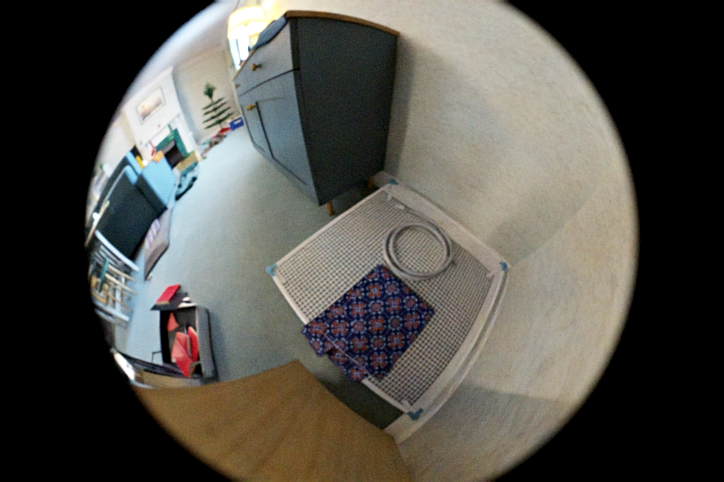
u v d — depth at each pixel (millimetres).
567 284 143
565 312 112
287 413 119
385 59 292
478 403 157
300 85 239
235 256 599
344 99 347
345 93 332
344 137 456
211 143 1566
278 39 126
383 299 395
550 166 200
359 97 371
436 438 130
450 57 208
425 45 215
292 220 719
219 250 610
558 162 168
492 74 168
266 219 721
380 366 305
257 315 471
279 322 468
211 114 1875
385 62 303
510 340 244
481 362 283
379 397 337
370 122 480
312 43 158
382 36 207
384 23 191
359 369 303
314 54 187
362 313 377
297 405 154
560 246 222
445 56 215
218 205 793
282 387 175
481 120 305
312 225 704
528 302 271
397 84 403
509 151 296
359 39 196
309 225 703
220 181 960
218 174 1036
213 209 774
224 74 1320
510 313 326
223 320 432
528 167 269
